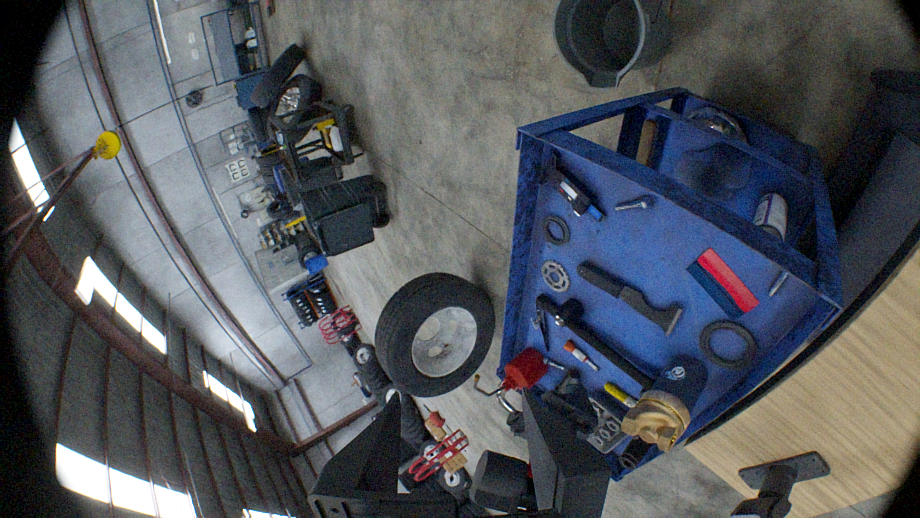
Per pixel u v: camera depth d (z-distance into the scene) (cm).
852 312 25.9
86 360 436.6
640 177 36.1
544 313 69.9
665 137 64.8
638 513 234.2
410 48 200.0
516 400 324.3
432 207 275.9
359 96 298.1
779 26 58.1
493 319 269.9
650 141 64.6
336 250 328.5
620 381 59.9
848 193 53.1
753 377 32.9
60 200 499.1
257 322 1421.7
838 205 56.6
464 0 145.6
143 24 542.4
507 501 31.3
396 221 359.7
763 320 32.4
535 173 52.8
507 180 187.7
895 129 36.7
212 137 916.3
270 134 380.5
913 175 32.4
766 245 27.0
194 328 1161.9
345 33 265.2
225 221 1099.6
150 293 941.8
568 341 66.6
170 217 912.2
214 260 1127.9
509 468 33.1
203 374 1104.8
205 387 1051.7
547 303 65.6
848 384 26.0
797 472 34.1
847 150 50.4
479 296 252.9
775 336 31.4
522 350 86.0
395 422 16.3
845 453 26.5
